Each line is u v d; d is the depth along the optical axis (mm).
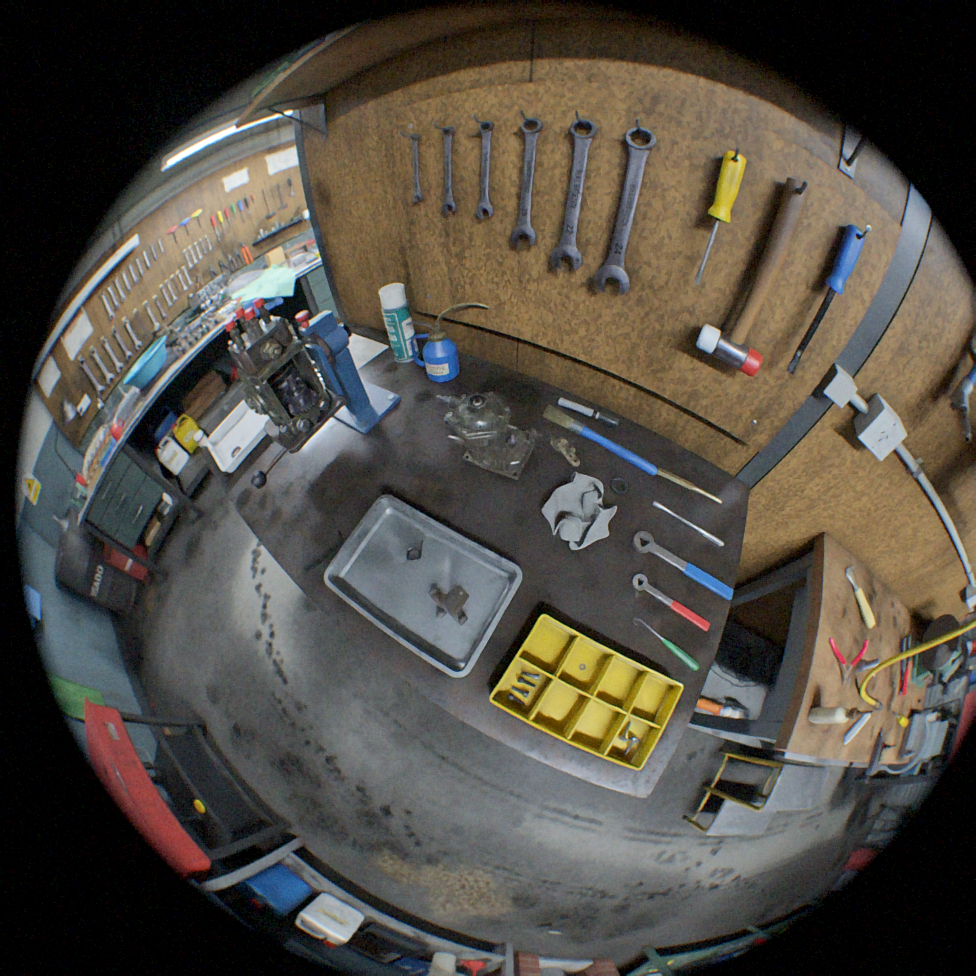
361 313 771
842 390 269
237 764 712
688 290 329
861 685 284
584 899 532
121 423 640
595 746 338
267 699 955
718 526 515
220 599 1154
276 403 368
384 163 325
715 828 569
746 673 909
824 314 204
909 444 223
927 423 168
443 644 409
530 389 662
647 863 635
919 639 300
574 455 573
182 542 1276
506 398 645
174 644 943
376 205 428
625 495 539
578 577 466
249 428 600
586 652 407
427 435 590
